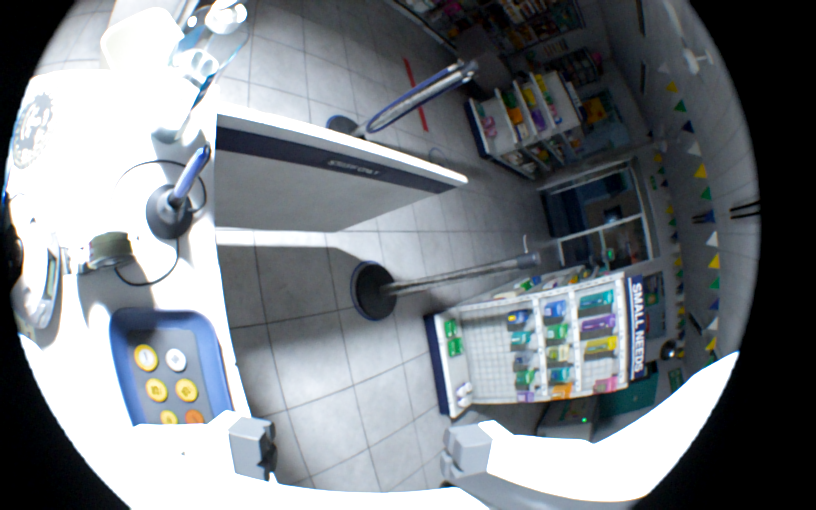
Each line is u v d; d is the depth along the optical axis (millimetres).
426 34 3674
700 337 2311
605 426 3002
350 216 1242
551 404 3683
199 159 197
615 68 4781
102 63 538
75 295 178
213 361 275
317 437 1231
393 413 1616
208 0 1335
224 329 306
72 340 157
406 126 2533
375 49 2553
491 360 1916
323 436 1256
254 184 769
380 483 1362
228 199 831
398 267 1993
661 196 4317
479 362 1982
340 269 1651
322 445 1231
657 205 4393
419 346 1940
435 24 3736
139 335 225
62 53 536
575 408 3218
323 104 1880
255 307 1245
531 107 3298
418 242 2219
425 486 1587
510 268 1260
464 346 2051
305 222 1219
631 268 4792
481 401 1909
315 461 1166
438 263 2337
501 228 3504
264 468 57
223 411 262
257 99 1513
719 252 1713
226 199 828
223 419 64
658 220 4377
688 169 2577
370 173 833
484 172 3564
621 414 3046
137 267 248
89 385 154
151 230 267
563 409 3357
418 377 1853
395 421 1607
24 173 122
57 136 173
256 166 674
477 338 2008
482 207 3230
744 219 883
